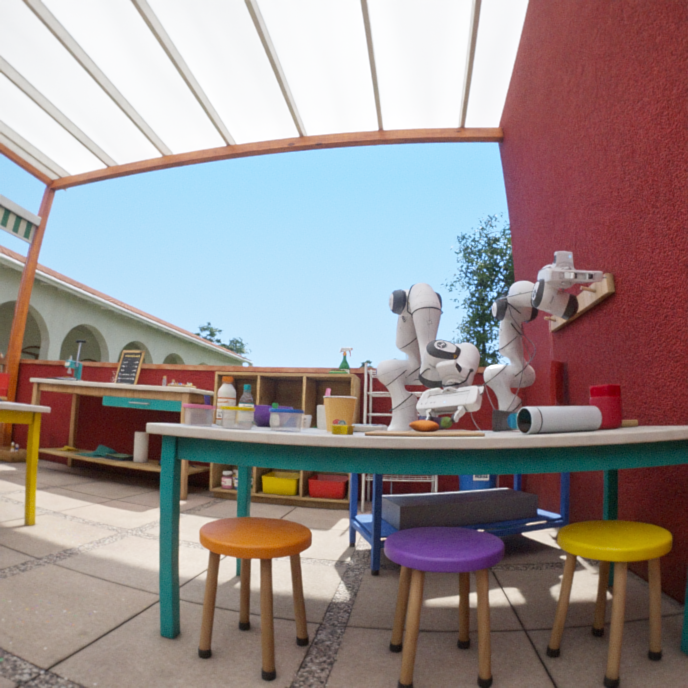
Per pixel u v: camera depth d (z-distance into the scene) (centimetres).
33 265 382.1
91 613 89.6
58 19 217.1
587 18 142.1
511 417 115.2
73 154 376.4
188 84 284.7
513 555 157.3
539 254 251.9
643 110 115.5
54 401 350.0
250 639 90.0
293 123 351.5
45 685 56.5
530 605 107.8
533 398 268.0
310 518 230.5
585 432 88.2
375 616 106.8
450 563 72.6
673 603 92.2
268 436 89.7
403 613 87.9
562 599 80.5
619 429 96.4
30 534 140.5
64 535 148.5
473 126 343.8
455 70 280.7
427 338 147.1
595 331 170.9
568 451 82.7
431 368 130.9
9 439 344.5
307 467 91.0
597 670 68.8
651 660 67.7
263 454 93.2
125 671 67.9
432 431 97.2
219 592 117.7
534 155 246.1
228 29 246.5
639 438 76.7
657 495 113.5
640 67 111.8
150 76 284.5
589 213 171.6
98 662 68.8
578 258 188.3
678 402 106.7
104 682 62.5
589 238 173.7
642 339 130.0
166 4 220.8
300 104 326.7
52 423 345.3
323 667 79.3
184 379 332.6
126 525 179.4
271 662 74.0
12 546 123.2
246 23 242.4
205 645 79.3
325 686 71.7
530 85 235.9
